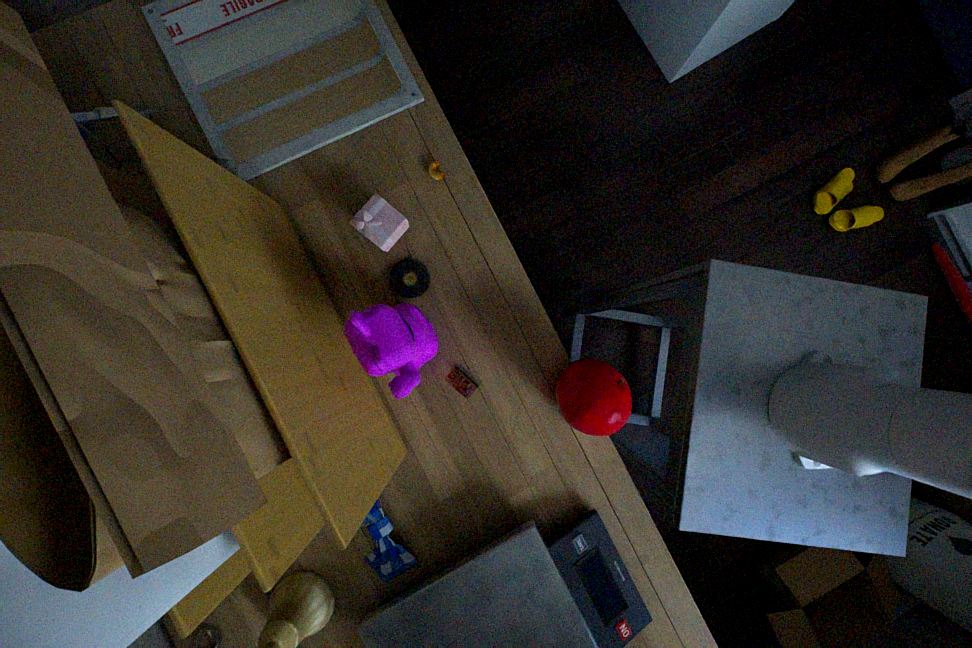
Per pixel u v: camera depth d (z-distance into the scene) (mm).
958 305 1497
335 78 444
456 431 444
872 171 1499
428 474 439
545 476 450
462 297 451
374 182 449
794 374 503
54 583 129
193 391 126
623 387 384
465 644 396
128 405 102
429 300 448
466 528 440
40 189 109
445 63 1380
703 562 1376
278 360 270
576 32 1426
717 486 502
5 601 135
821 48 1504
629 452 728
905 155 1426
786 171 1469
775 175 1465
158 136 264
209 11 435
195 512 106
